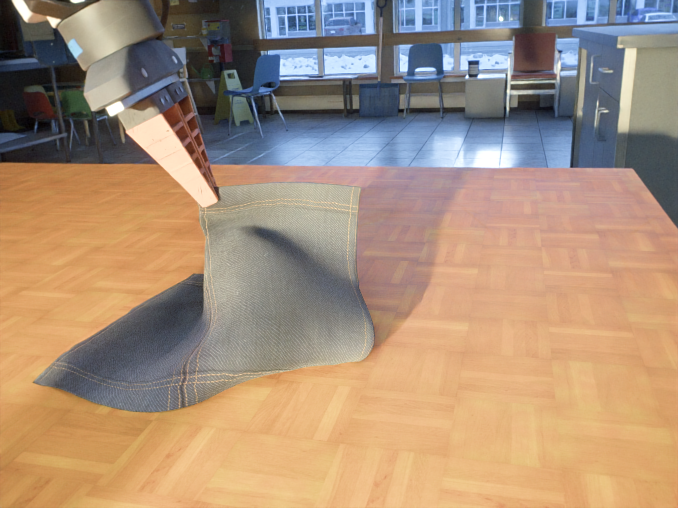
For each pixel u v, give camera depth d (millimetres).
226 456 352
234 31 7726
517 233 696
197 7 7727
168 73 434
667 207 2224
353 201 496
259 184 459
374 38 7302
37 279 628
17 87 7774
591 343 455
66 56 4606
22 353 480
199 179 436
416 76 7151
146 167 1141
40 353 479
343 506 311
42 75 8179
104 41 387
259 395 410
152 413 396
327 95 7703
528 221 735
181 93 452
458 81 7284
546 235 685
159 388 404
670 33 2031
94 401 407
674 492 310
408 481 326
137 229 776
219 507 315
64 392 424
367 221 764
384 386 413
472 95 6704
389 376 425
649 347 446
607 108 2443
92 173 1112
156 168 1129
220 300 443
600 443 348
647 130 2157
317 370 436
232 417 388
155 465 348
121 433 377
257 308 421
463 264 614
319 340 419
